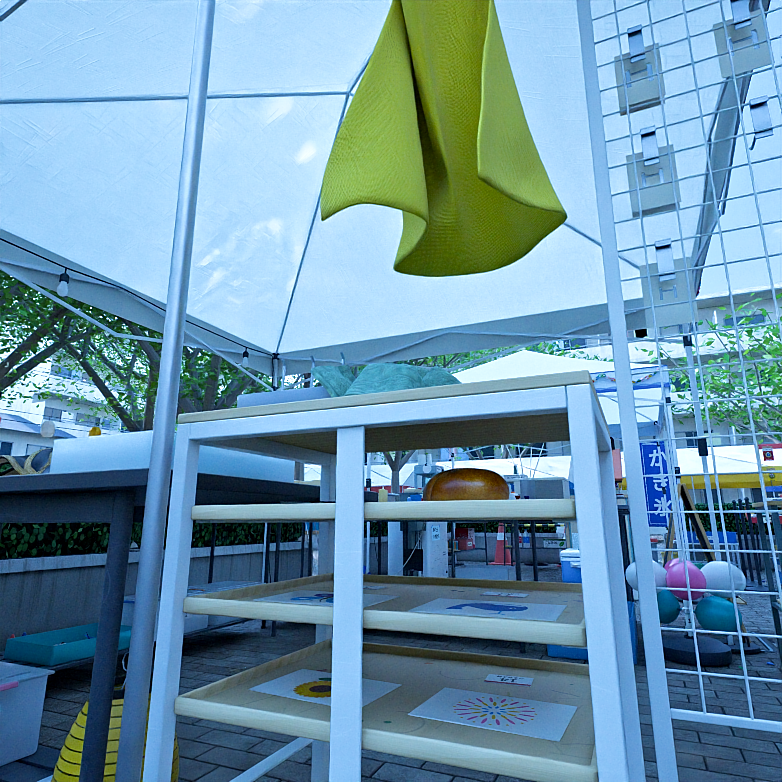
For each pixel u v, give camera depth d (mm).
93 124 2312
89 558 3056
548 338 3515
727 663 2442
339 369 670
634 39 912
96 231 2750
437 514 488
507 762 421
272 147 2766
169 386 591
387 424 524
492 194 645
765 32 820
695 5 1500
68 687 2148
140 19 1684
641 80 912
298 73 2356
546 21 1735
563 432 697
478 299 3572
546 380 463
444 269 637
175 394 595
